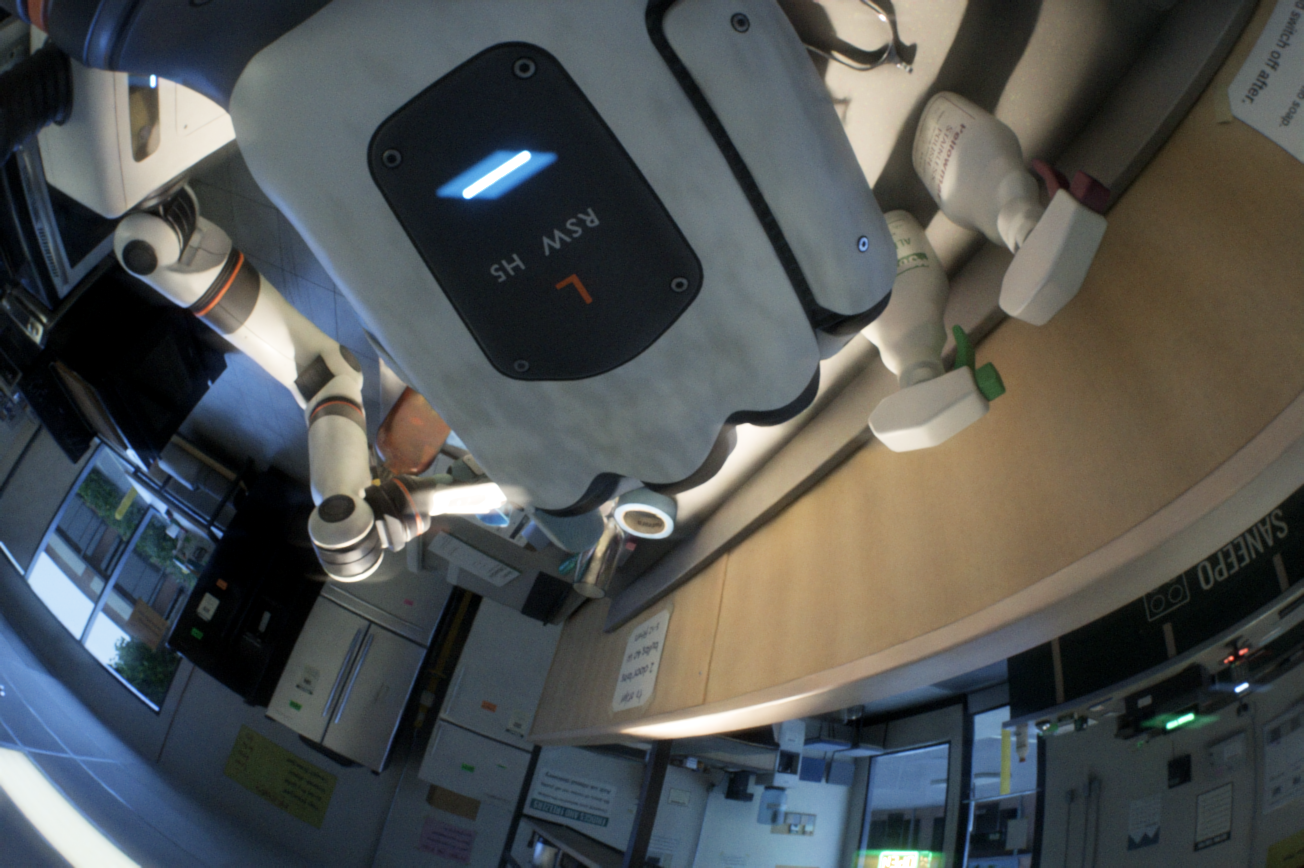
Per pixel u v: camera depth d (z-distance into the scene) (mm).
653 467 81
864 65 329
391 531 442
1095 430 259
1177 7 124
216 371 2303
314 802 2850
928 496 419
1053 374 314
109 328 1515
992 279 391
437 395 69
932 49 296
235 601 2807
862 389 565
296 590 3077
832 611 484
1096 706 1426
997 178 238
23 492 2489
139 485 2875
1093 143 271
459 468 489
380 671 3047
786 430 690
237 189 1543
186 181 315
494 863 3168
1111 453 240
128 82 165
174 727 2552
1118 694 1304
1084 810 2119
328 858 2625
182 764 2421
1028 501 303
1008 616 276
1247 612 806
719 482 810
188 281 377
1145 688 1240
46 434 2904
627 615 1092
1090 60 231
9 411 2291
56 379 1371
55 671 1999
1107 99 248
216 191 1556
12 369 1442
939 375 316
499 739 3168
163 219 318
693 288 61
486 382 67
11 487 2390
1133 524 207
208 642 2555
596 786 3874
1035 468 307
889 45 301
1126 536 206
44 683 1620
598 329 62
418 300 56
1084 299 294
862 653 412
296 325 531
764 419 81
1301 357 93
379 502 431
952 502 385
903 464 474
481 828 3311
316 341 566
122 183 224
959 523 367
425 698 3315
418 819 3152
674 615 891
